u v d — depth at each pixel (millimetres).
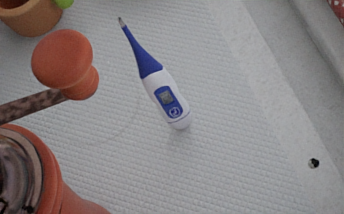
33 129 600
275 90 554
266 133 538
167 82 509
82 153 576
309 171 517
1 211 409
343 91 588
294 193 511
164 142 559
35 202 417
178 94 526
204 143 549
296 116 539
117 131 576
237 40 585
